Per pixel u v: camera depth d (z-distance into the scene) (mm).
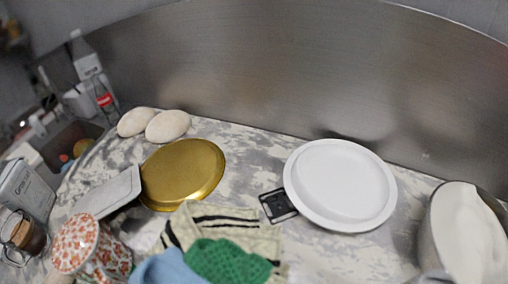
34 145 507
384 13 217
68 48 532
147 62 455
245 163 402
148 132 449
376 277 243
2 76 717
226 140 452
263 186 362
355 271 252
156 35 383
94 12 422
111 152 442
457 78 225
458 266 167
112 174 388
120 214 318
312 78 342
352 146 385
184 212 270
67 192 350
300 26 282
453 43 195
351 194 329
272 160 406
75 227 182
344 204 317
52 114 708
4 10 511
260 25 303
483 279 171
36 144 510
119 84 571
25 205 235
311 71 333
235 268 211
